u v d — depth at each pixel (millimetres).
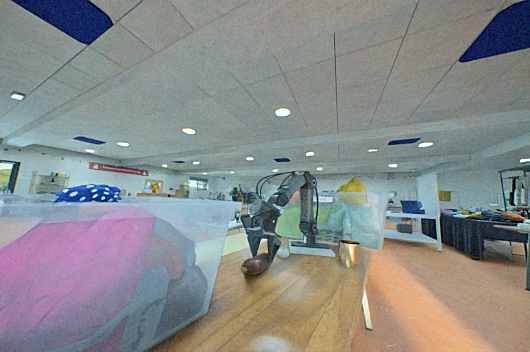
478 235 2543
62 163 6216
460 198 7373
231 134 4157
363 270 596
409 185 8202
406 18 1397
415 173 8165
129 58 1916
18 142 4796
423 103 2580
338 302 404
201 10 1392
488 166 6598
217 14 1418
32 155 5611
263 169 7943
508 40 1529
